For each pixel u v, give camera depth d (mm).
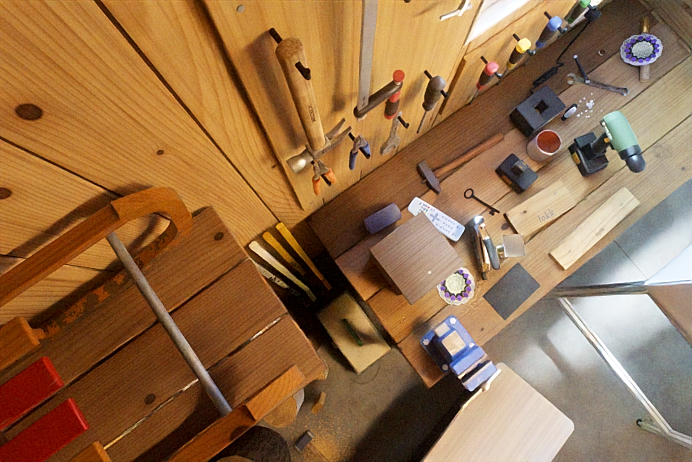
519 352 2139
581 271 2216
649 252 2240
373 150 1133
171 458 481
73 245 521
